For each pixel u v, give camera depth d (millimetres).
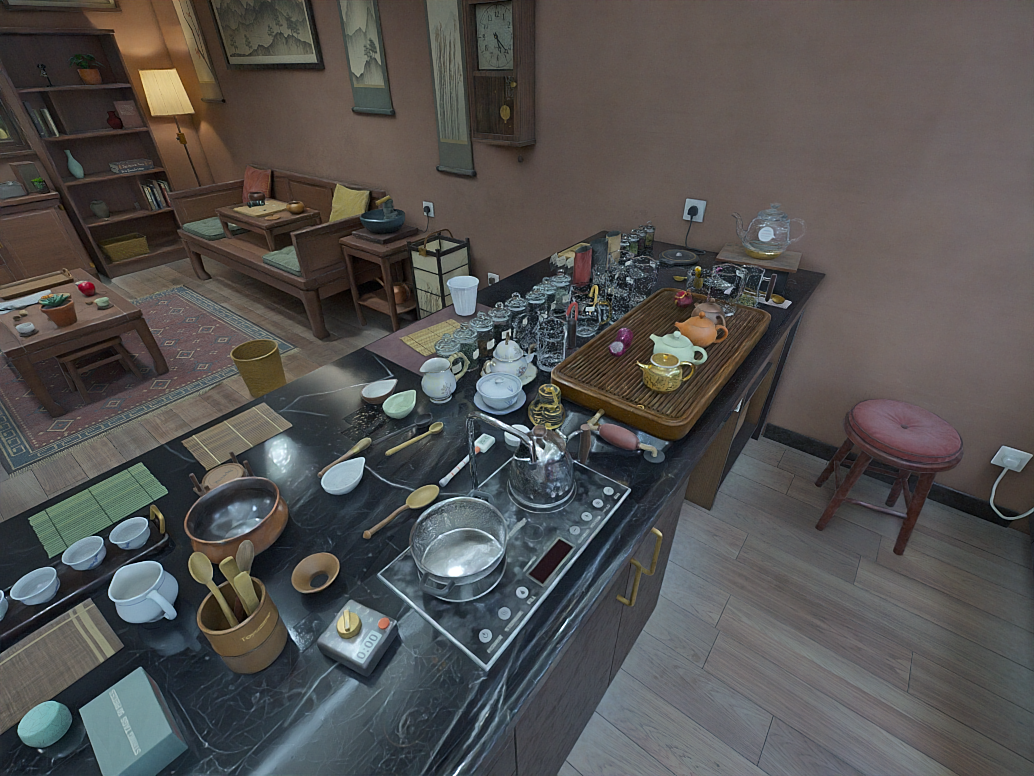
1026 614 1611
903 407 1758
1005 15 1341
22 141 3852
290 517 938
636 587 983
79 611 782
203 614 666
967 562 1777
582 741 1339
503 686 679
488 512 844
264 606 674
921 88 1506
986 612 1621
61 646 736
